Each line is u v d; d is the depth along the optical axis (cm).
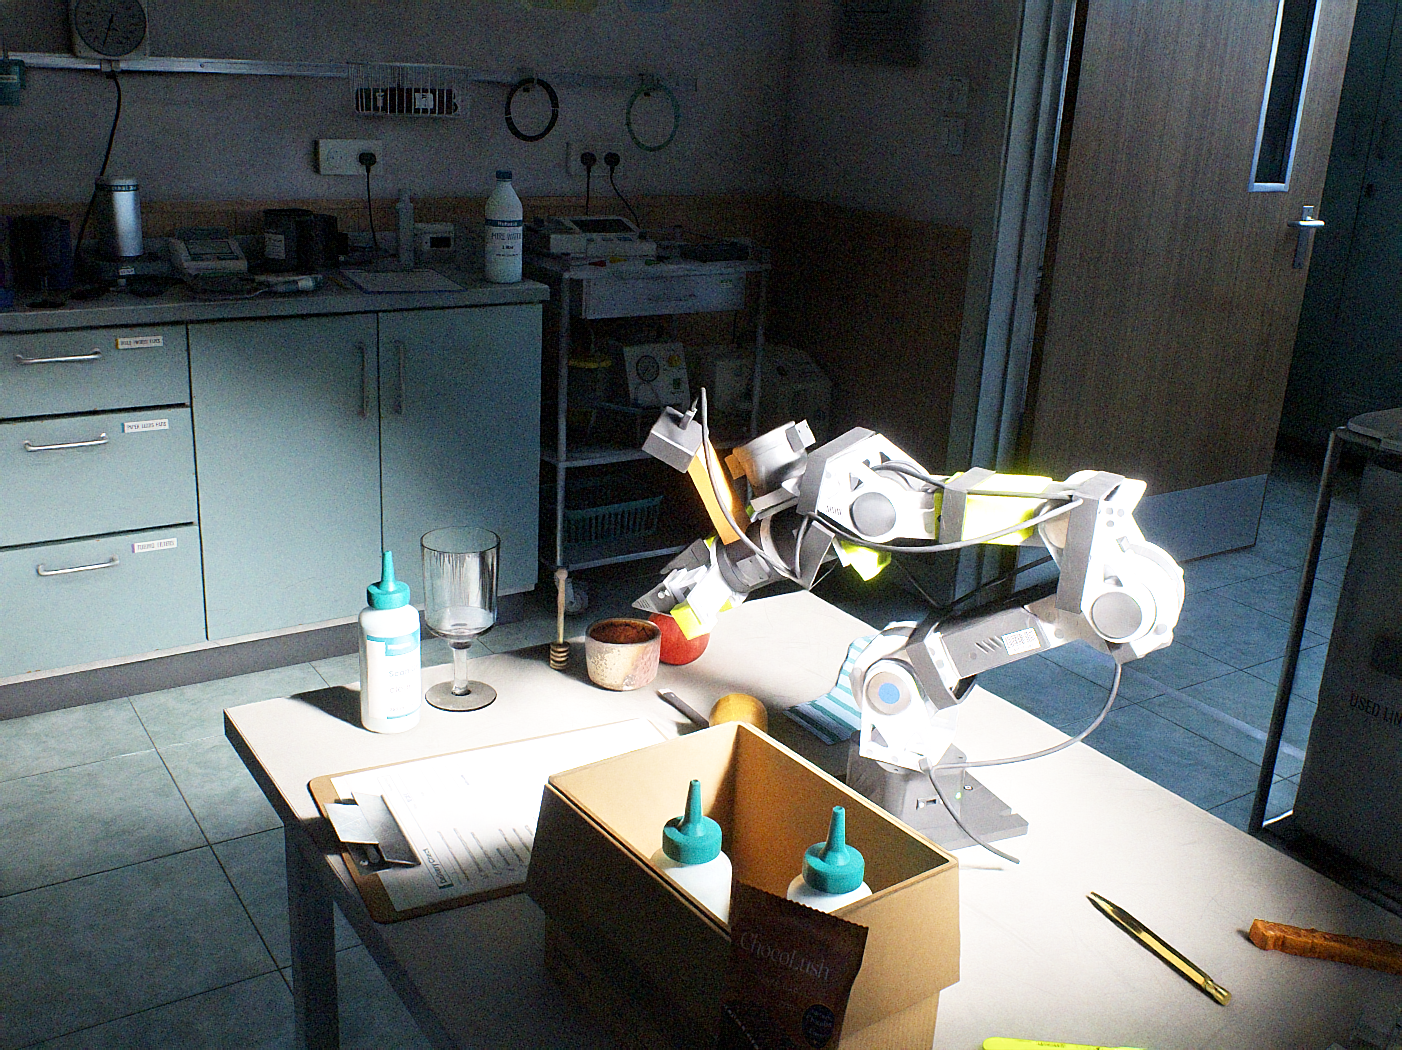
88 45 284.3
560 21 350.8
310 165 326.6
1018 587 370.3
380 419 300.6
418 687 127.4
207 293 280.0
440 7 332.6
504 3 341.2
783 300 408.9
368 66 322.1
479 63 342.2
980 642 107.1
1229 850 115.2
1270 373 406.3
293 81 318.7
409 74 329.8
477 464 317.1
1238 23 353.2
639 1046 86.4
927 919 82.4
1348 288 510.4
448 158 345.1
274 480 291.2
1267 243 387.1
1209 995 96.6
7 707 280.4
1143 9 332.5
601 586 370.2
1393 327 497.8
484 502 321.1
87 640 279.1
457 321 303.8
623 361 361.7
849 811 91.4
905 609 366.0
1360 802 230.4
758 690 140.0
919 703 110.1
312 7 316.1
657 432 111.5
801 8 385.2
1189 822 119.3
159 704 291.6
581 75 354.6
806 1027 70.7
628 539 362.1
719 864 87.4
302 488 295.3
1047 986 96.7
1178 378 382.5
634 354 362.7
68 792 256.0
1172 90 346.7
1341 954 100.7
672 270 333.1
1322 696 234.9
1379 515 221.4
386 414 301.0
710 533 123.8
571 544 352.0
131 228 294.1
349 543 305.2
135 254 296.4
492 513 323.2
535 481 327.1
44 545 269.4
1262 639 359.1
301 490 295.3
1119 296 358.5
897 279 365.7
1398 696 222.2
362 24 323.5
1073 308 350.0
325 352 289.2
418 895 102.4
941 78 343.4
